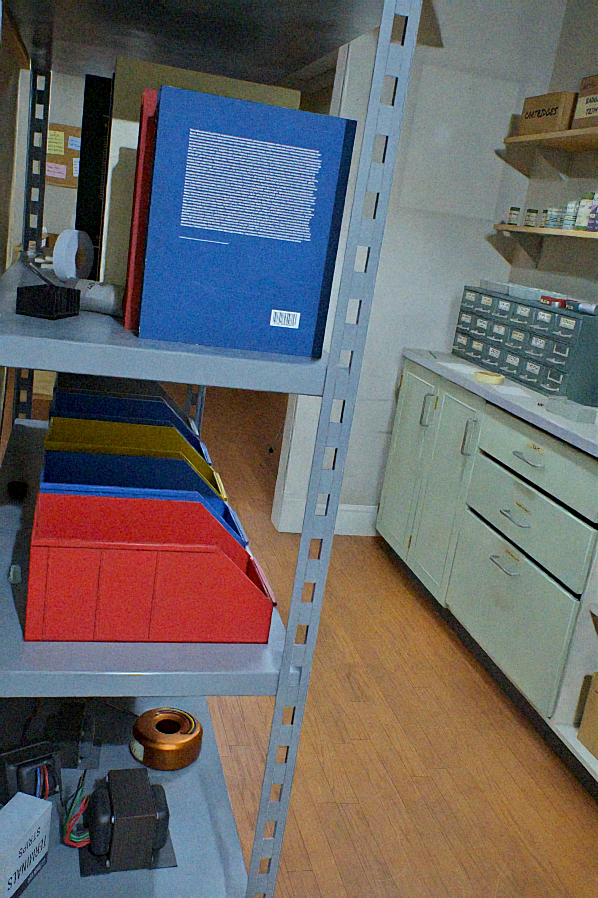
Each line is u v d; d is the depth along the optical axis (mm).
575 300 3191
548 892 1883
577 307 2745
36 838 1051
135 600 932
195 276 841
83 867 1097
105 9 972
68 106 6807
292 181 834
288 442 3698
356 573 3448
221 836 1188
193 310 850
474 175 3529
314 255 860
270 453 5002
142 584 929
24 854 1027
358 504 3851
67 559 900
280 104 1012
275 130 817
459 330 3427
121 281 1030
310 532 885
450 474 3012
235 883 1110
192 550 927
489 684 2731
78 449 1236
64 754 1269
